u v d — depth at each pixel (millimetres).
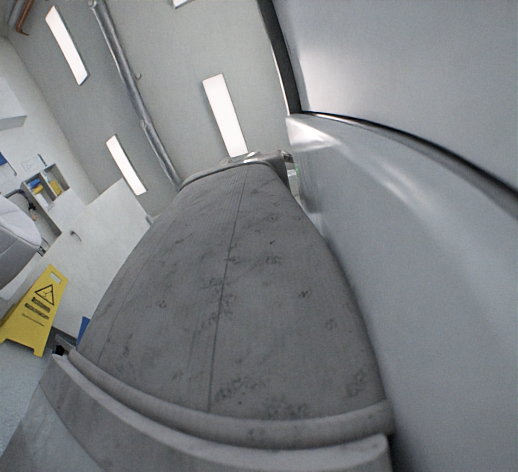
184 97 1582
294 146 393
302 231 234
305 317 131
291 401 78
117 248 1550
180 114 1743
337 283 160
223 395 86
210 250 217
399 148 79
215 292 162
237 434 58
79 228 1067
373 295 104
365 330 117
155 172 2313
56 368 66
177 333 132
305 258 191
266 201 314
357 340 110
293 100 404
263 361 104
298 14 124
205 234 251
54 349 431
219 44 1117
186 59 1201
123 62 912
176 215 348
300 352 107
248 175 437
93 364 103
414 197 52
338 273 173
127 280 214
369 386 77
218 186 415
